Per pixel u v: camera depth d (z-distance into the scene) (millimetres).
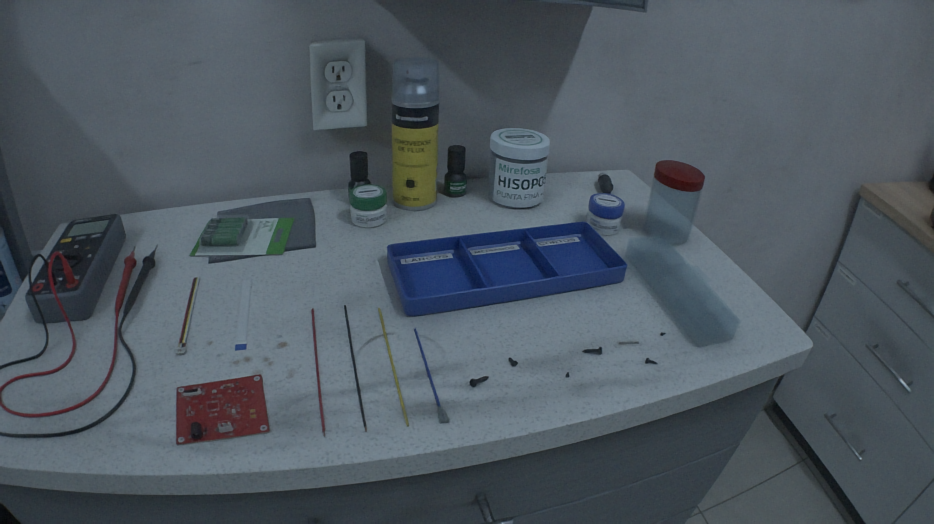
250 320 488
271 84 652
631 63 759
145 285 523
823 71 854
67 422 348
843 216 1113
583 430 408
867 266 1058
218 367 430
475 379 432
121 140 626
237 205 685
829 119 926
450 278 554
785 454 1333
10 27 479
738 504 1204
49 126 576
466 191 736
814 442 1237
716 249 631
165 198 690
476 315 511
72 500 359
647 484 563
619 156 844
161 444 350
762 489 1235
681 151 870
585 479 508
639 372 446
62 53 532
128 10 538
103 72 569
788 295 1204
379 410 405
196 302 505
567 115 783
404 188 669
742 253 1056
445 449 376
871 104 940
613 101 788
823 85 873
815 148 957
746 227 1017
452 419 400
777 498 1197
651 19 726
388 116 718
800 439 1353
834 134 953
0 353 398
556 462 471
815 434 1237
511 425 396
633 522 625
